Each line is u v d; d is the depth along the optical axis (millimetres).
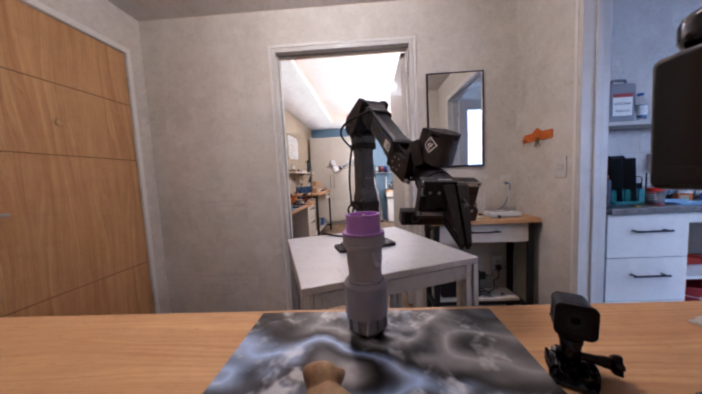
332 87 4100
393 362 287
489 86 1873
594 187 1315
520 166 1860
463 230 382
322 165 6043
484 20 1837
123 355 324
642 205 1425
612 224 1384
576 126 1335
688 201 1419
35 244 1291
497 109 1884
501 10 1826
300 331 356
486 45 1850
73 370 301
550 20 1502
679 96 165
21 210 1245
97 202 1595
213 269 2086
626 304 387
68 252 1431
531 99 1704
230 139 1989
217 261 2078
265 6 1848
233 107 1967
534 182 1711
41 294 1306
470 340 319
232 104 1966
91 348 342
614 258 1401
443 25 1851
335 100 4788
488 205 1946
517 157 1892
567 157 1420
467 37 1851
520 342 311
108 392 266
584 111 1298
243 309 2104
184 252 2084
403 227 2269
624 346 297
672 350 287
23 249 1246
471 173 1931
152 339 355
